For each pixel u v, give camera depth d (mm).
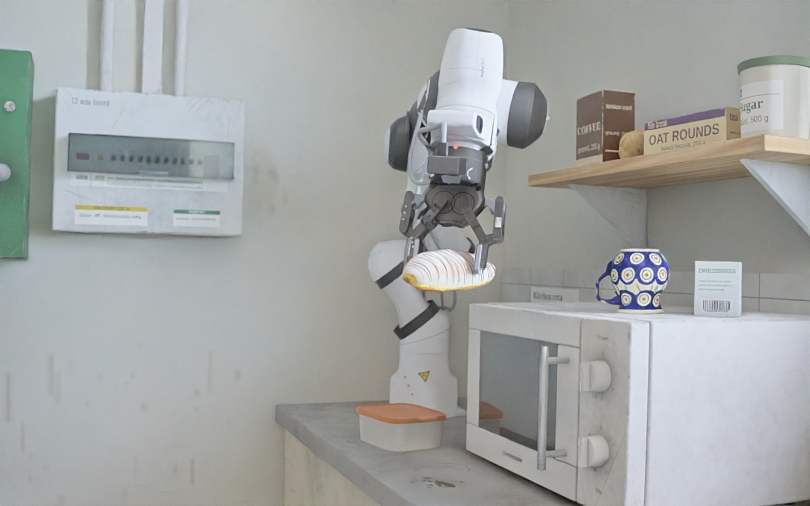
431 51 2124
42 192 1800
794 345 1133
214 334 1934
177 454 1904
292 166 1998
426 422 1520
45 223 1803
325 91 2026
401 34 2095
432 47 2125
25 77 1655
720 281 1133
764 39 1359
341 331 2042
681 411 1064
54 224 1731
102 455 1845
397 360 2093
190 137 1830
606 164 1406
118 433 1858
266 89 1975
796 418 1135
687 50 1541
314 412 1883
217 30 1933
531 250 2071
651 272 1165
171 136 1815
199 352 1922
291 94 1996
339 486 1579
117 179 1775
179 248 1905
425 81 2118
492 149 1151
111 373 1853
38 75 1796
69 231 1786
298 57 2002
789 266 1306
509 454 1316
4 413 1773
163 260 1893
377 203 2074
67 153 1739
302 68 2006
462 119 1080
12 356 1779
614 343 1065
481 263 1115
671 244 1579
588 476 1111
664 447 1054
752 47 1385
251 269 1964
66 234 1819
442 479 1311
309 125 2012
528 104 1223
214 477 1934
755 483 1110
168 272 1897
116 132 1775
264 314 1975
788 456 1131
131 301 1868
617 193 1619
